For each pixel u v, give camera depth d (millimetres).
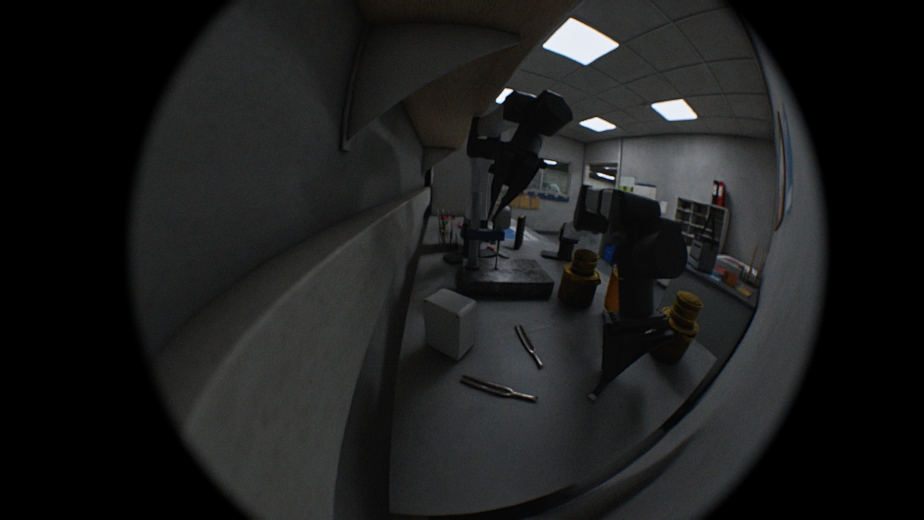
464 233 671
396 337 488
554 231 5322
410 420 183
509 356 308
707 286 678
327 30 70
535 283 489
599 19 664
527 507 353
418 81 170
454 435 171
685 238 2148
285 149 89
